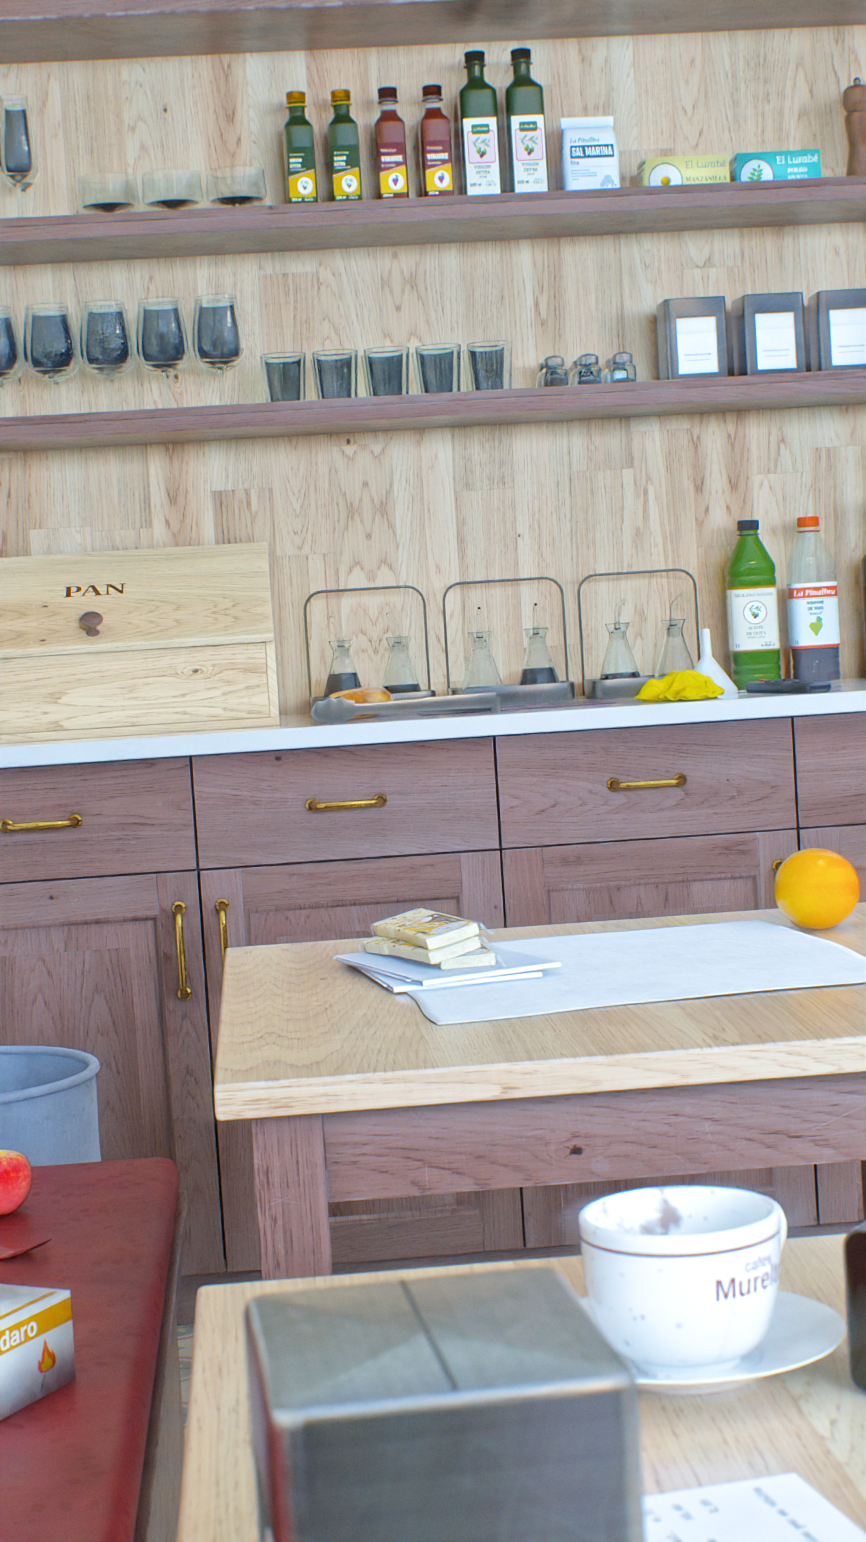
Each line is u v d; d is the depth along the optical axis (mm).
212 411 3661
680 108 3926
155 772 3499
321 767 3517
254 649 3573
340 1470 529
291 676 3937
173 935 3516
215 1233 3548
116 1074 3524
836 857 2226
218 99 3871
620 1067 1692
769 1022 1780
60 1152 2708
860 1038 1704
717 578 3979
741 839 3569
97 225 3631
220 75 3869
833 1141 1747
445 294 3917
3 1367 1766
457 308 3920
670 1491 865
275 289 3896
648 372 3949
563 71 3908
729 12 3797
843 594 3996
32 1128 2676
